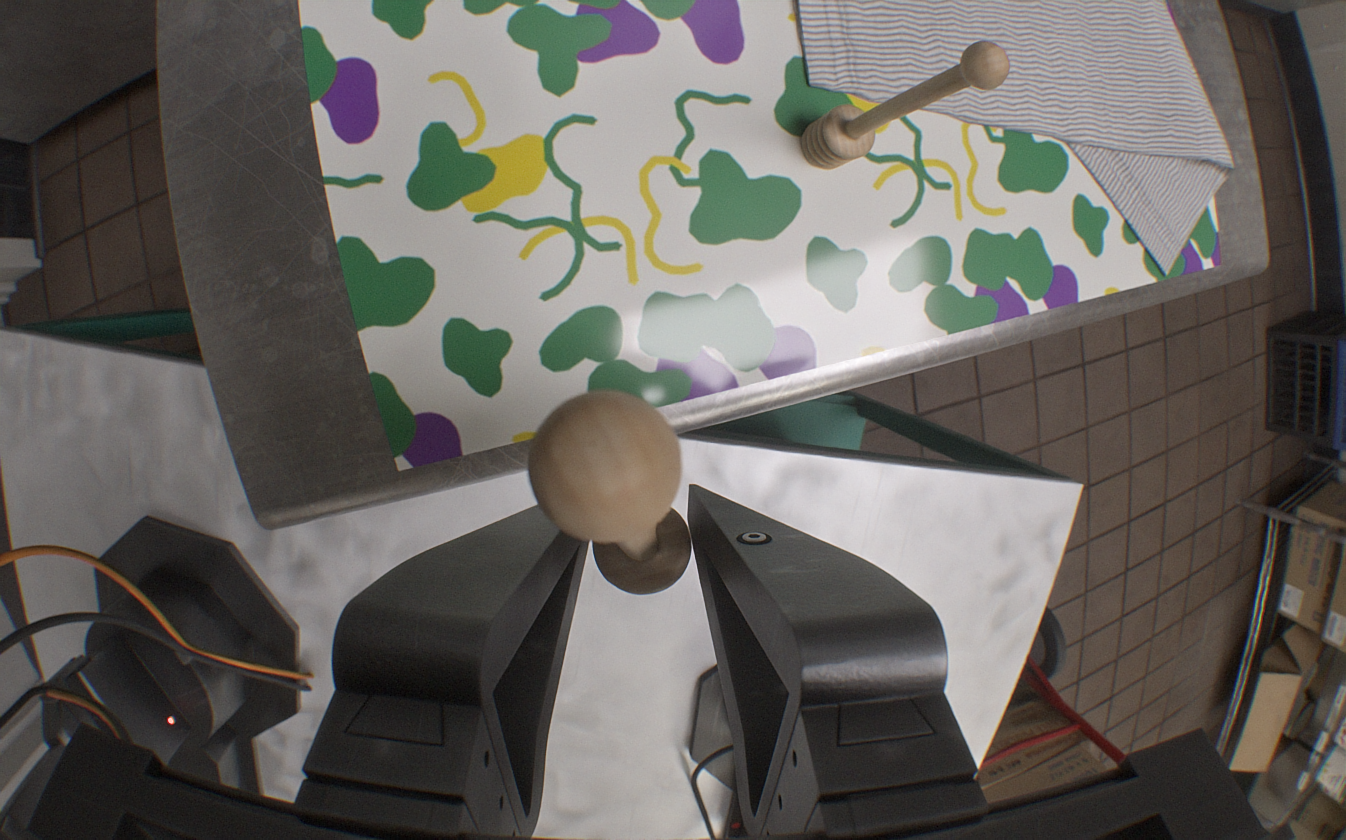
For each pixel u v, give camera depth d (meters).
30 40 0.439
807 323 0.240
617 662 0.457
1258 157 1.301
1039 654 1.203
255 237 0.202
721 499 0.128
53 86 0.577
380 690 0.064
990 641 0.518
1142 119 0.244
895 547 0.481
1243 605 1.584
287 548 0.401
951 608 0.502
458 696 0.064
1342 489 1.276
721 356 0.237
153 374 0.364
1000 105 0.236
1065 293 0.259
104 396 0.357
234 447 0.212
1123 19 0.231
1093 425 1.303
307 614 0.411
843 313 0.242
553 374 0.228
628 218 0.223
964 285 0.249
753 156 0.227
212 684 0.335
